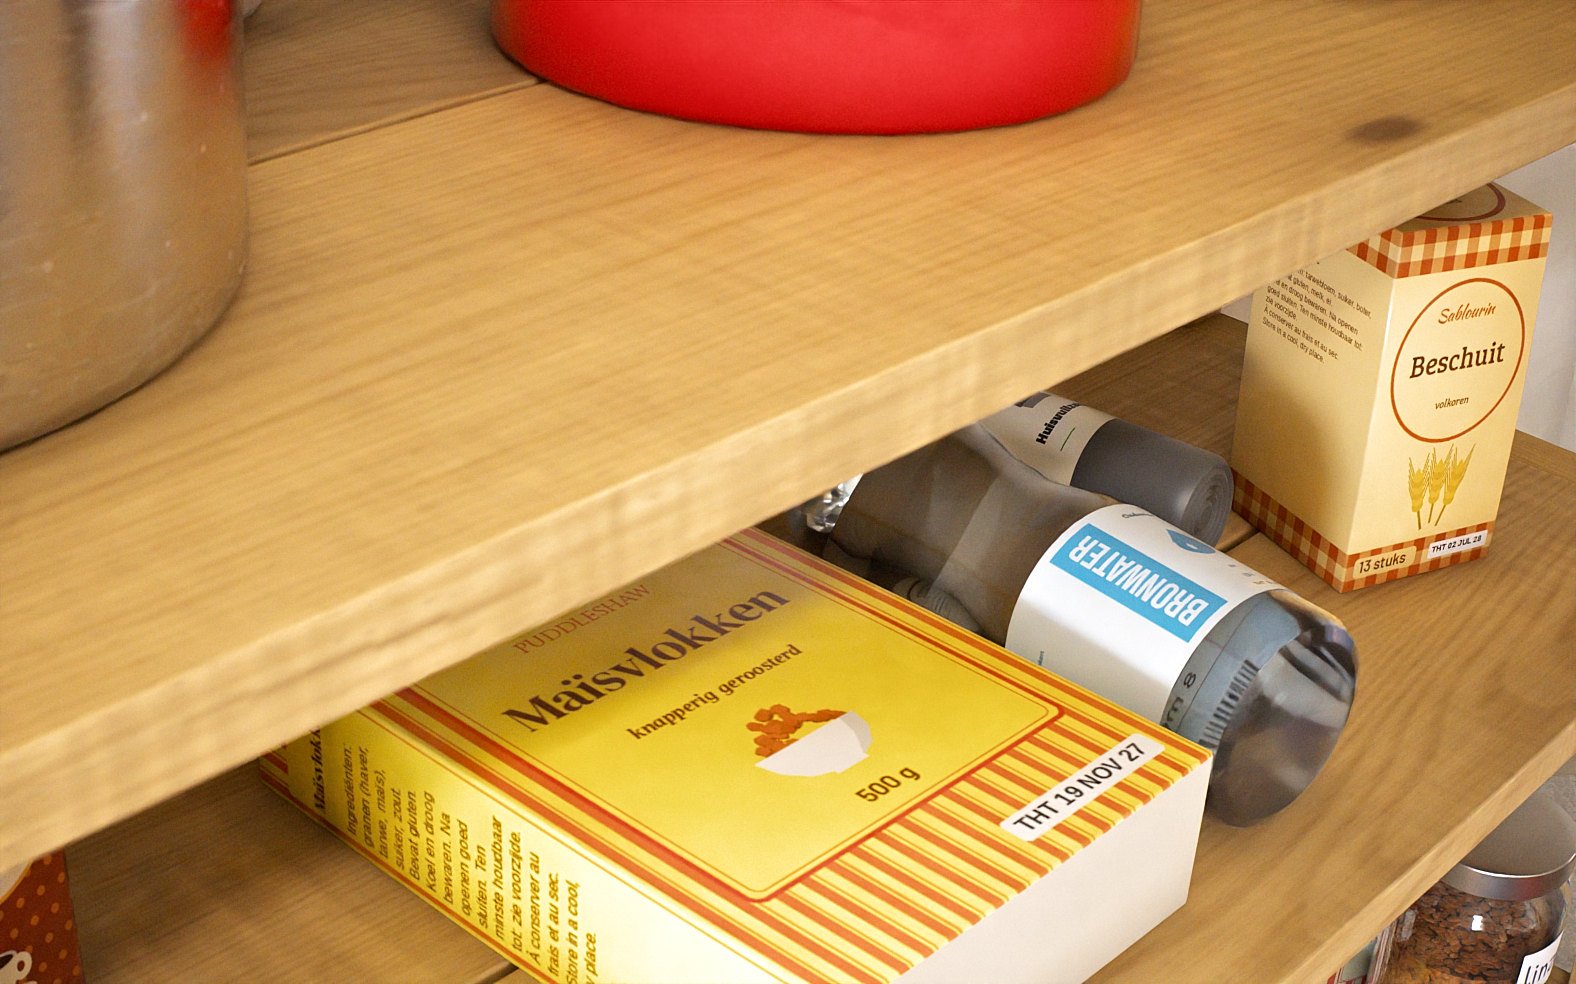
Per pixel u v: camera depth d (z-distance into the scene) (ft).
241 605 1.266
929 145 1.974
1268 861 2.757
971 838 2.417
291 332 1.583
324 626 1.265
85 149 1.357
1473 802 2.878
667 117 2.005
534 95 2.044
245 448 1.429
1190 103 2.122
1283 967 2.579
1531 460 3.757
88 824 1.185
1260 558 3.415
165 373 1.518
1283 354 3.353
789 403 1.519
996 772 2.524
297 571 1.302
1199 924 2.646
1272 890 2.707
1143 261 1.770
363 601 1.283
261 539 1.331
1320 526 3.345
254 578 1.292
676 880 2.330
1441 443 3.283
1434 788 2.904
